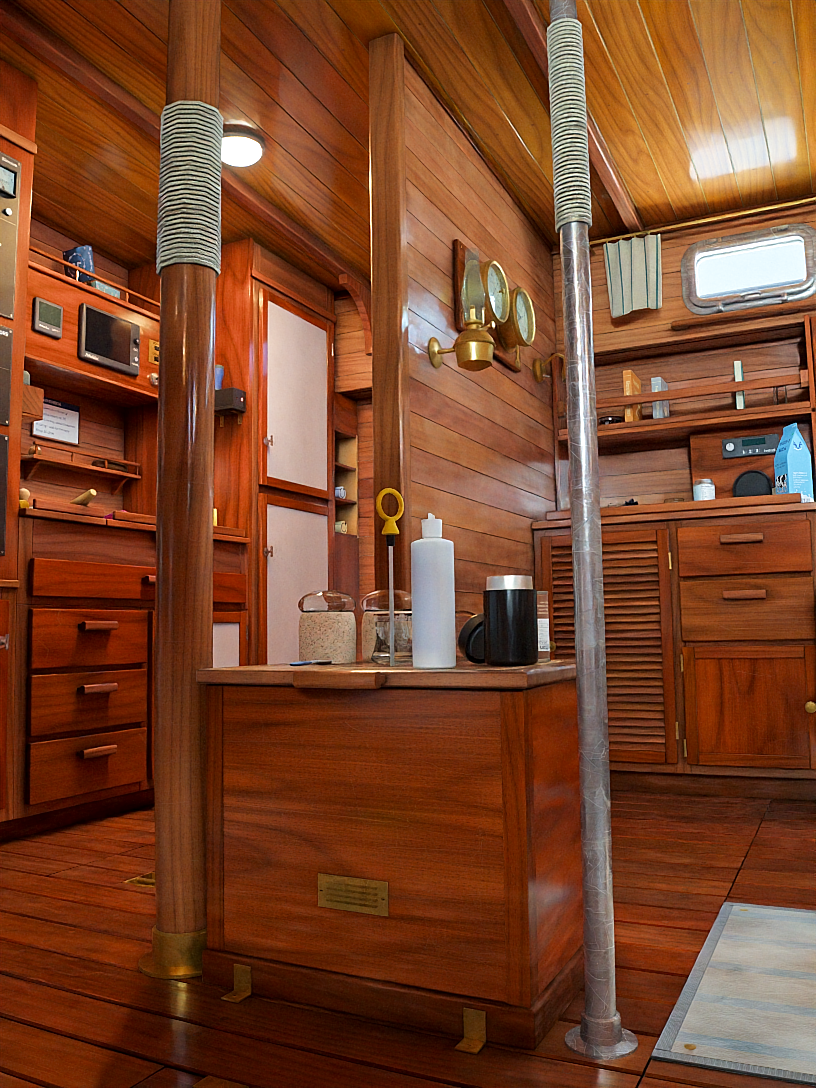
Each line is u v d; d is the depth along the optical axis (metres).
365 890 1.209
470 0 2.123
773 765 2.569
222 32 2.234
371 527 3.858
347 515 3.897
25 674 2.276
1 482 2.243
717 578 2.705
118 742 2.524
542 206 3.103
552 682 1.215
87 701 2.432
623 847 2.106
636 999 1.237
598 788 1.116
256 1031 1.152
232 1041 1.122
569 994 1.214
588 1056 1.063
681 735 2.713
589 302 1.186
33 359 2.799
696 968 1.326
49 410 3.156
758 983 1.260
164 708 1.402
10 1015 1.196
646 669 2.760
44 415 3.134
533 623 1.283
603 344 3.289
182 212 1.476
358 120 2.612
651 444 3.343
